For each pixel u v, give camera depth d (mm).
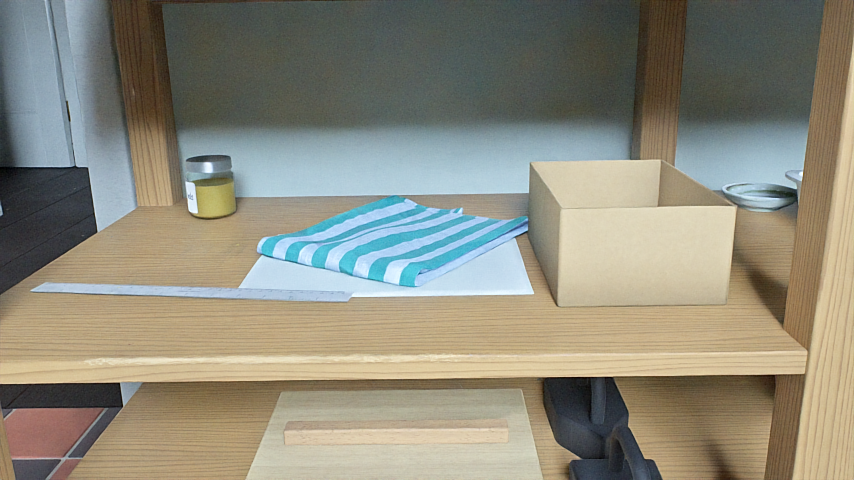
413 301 691
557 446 896
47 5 3131
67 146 3287
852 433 590
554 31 1080
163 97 1037
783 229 897
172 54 1093
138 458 886
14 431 1184
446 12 1074
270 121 1120
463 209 1017
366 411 953
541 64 1094
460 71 1097
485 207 1025
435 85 1103
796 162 1132
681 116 1113
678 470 845
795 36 1080
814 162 562
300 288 724
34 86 3226
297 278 752
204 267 796
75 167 3347
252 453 893
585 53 1089
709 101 1107
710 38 1082
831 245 547
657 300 666
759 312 651
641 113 1031
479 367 582
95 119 1103
